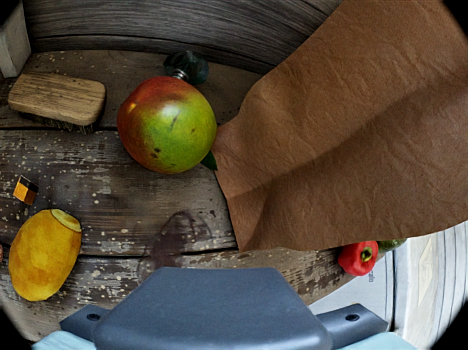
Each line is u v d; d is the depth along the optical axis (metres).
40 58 0.216
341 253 0.332
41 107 0.169
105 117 0.251
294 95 0.156
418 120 0.085
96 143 0.236
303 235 0.174
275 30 0.339
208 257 0.253
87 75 0.254
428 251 0.512
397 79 0.092
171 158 0.170
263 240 0.230
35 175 0.182
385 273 0.476
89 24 0.242
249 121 0.209
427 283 0.460
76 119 0.193
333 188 0.145
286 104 0.168
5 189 0.151
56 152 0.205
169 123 0.153
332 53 0.117
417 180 0.086
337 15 0.100
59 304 0.144
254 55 0.405
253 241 0.252
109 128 0.254
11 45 0.135
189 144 0.167
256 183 0.251
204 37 0.343
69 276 0.167
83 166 0.219
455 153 0.063
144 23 0.282
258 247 0.237
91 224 0.203
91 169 0.223
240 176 0.266
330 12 0.286
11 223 0.145
